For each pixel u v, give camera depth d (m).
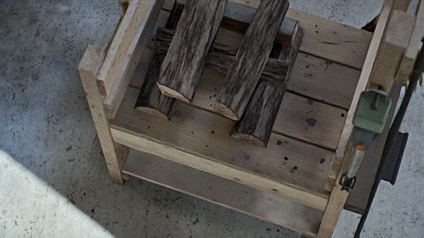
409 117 2.764
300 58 2.352
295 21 2.281
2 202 2.664
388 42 1.485
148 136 2.268
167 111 2.257
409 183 2.679
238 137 2.255
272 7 2.215
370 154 2.239
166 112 2.254
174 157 2.329
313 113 2.289
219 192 2.550
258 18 2.193
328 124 2.277
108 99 2.165
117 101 2.217
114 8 2.924
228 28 2.391
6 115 2.775
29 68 2.839
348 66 2.350
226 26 2.324
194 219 2.639
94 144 2.735
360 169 2.223
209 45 2.217
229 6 2.286
